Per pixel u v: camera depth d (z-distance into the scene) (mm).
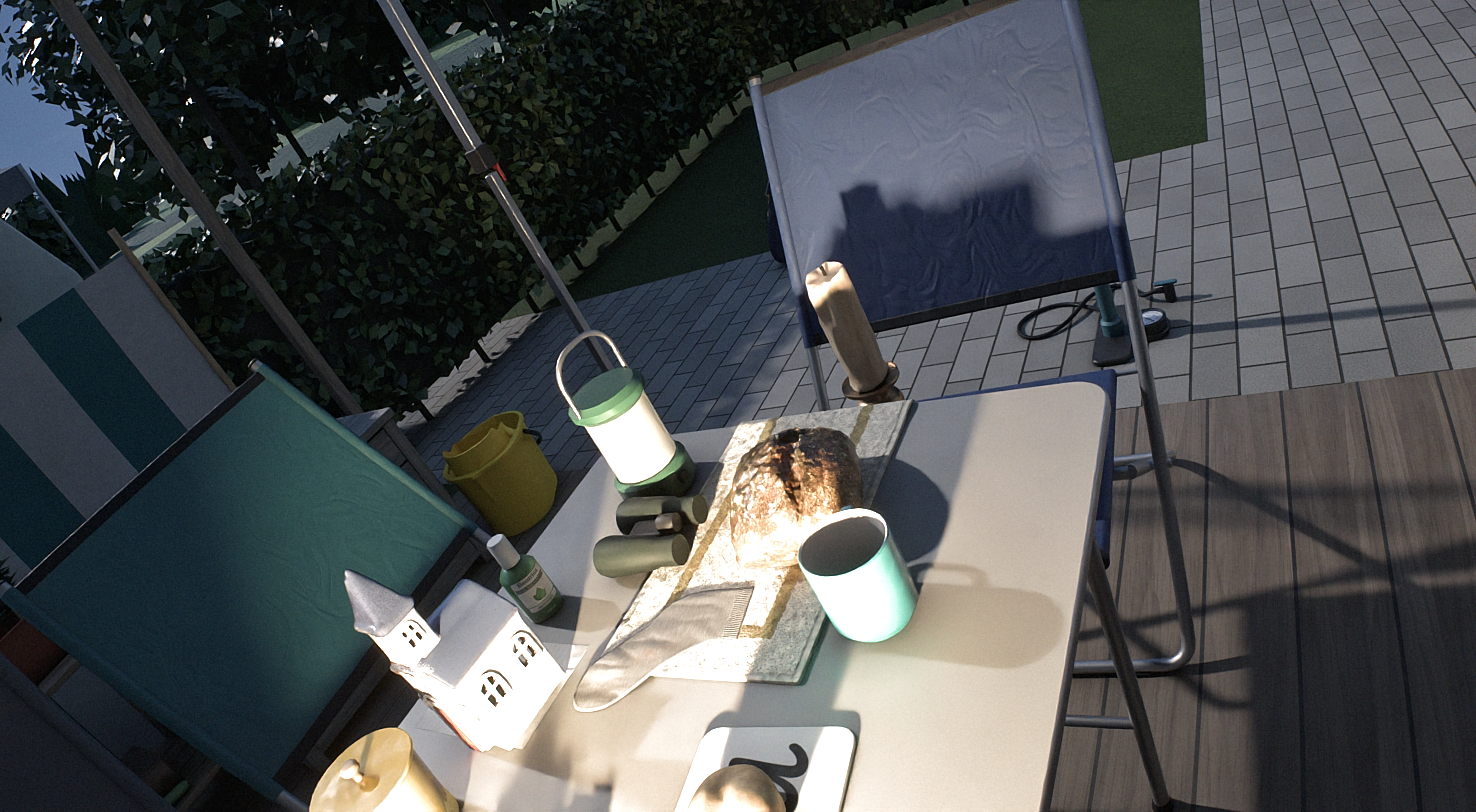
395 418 3481
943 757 629
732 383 2888
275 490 1413
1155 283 2166
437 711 839
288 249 3206
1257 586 1416
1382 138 2330
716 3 5911
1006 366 2267
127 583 1213
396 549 1481
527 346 4169
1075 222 1323
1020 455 860
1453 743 1066
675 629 868
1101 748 1319
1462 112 2247
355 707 2225
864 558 788
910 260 1463
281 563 1359
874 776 641
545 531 1158
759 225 4097
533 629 988
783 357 2877
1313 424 1637
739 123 6121
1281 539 1467
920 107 1410
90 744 1064
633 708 813
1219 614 1409
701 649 831
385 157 3632
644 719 795
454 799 802
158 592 1232
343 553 1425
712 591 891
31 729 1039
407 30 1856
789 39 6205
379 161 3568
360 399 3393
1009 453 870
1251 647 1334
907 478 909
